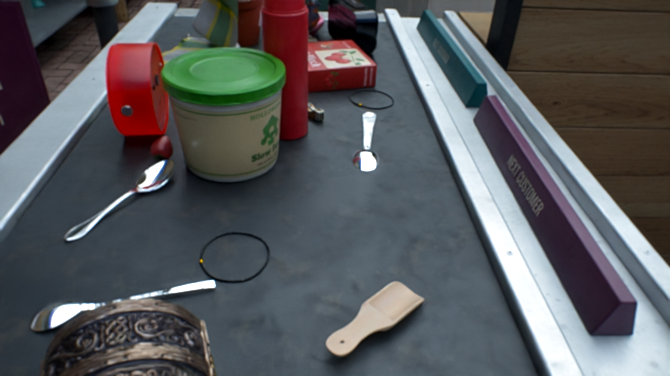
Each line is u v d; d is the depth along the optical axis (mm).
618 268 473
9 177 523
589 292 416
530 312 399
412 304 411
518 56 959
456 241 486
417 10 1806
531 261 476
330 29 959
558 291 445
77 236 466
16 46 1036
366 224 502
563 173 593
